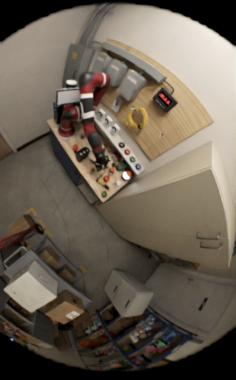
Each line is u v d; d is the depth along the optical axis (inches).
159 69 14.59
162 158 32.73
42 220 57.58
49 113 52.67
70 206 67.88
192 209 16.13
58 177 68.52
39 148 65.87
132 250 78.85
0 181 47.90
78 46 15.05
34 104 38.05
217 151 18.06
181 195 16.64
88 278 59.08
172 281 59.81
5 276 31.42
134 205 31.06
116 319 37.44
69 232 63.37
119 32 8.80
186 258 25.64
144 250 83.44
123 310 34.42
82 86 17.50
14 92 22.11
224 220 11.38
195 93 13.93
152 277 76.52
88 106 21.81
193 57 7.16
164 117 23.33
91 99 20.85
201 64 7.41
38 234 54.07
